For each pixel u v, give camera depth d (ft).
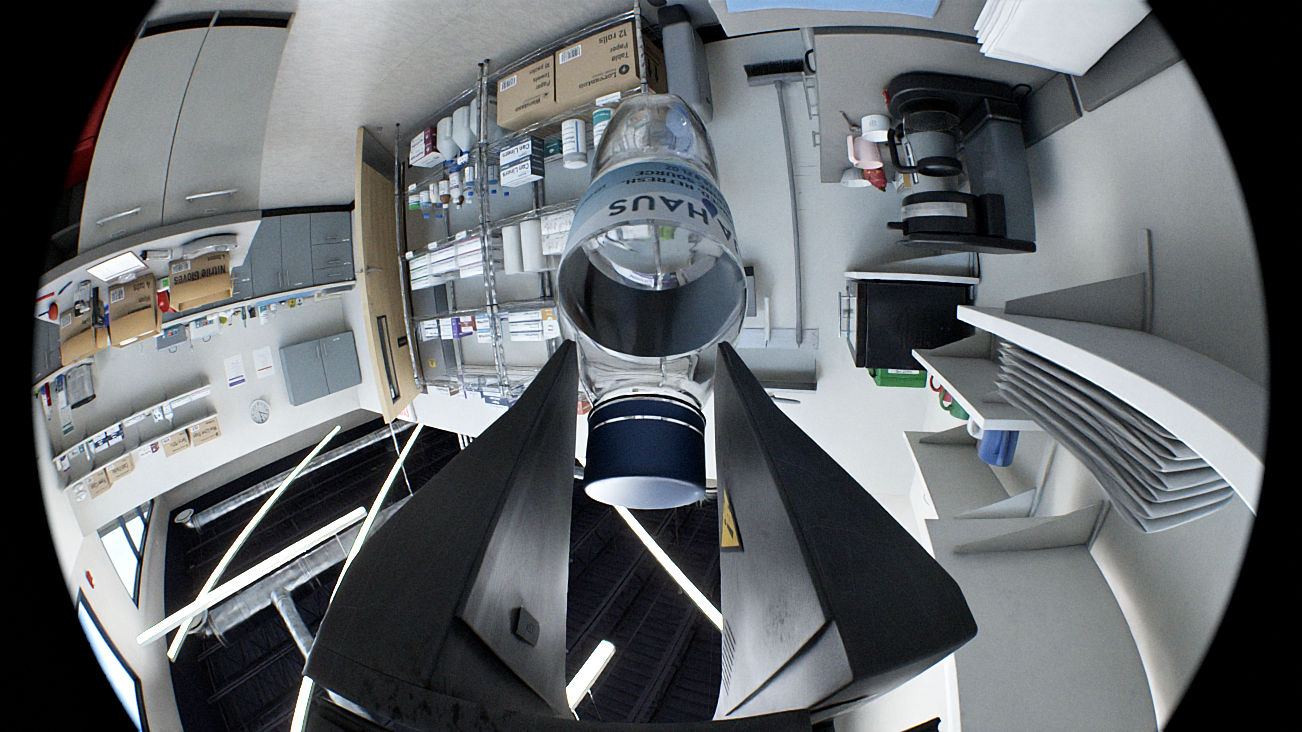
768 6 1.103
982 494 2.081
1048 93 0.894
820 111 2.287
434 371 8.756
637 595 16.044
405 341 8.579
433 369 8.756
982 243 1.541
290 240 7.936
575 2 3.582
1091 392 0.528
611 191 0.351
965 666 0.749
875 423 5.168
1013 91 1.151
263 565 5.836
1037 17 0.386
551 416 0.238
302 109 3.716
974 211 1.538
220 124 1.422
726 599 0.260
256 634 9.159
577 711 10.232
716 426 0.307
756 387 0.247
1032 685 0.510
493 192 5.878
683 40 3.656
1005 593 0.959
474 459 0.184
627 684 11.495
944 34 0.985
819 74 1.720
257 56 1.431
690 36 3.630
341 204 9.598
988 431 1.705
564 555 0.271
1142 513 0.258
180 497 11.492
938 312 3.074
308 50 2.413
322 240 9.055
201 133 1.234
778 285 5.305
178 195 1.238
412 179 8.069
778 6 1.092
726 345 0.298
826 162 3.622
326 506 22.622
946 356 2.771
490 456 0.187
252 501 14.466
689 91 3.867
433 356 8.622
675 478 0.248
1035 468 1.686
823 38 1.318
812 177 4.655
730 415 0.262
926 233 1.760
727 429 0.271
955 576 1.173
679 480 0.250
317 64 2.834
